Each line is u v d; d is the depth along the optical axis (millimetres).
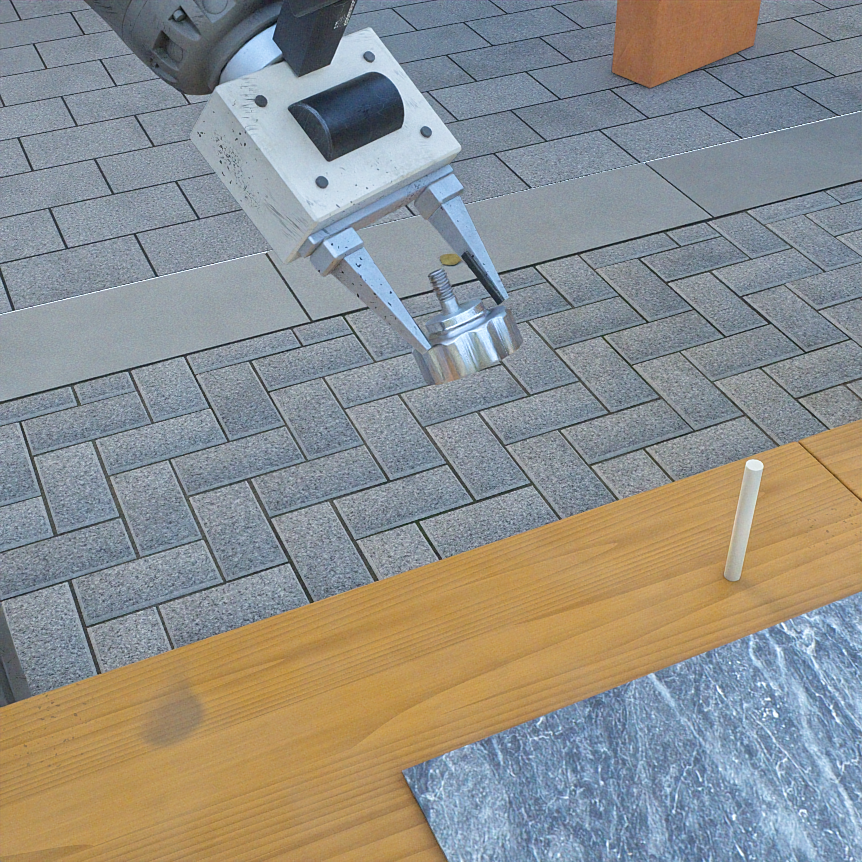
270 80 591
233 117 575
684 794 708
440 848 688
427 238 2747
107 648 1843
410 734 747
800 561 856
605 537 876
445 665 788
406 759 733
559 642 802
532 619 817
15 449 2199
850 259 2665
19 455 2187
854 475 924
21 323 2505
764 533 877
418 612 823
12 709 764
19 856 686
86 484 2127
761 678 772
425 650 797
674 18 3270
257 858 684
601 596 832
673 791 710
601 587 839
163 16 584
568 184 2933
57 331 2482
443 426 2241
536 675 781
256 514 2067
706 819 695
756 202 2861
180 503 2088
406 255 2693
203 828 699
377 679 779
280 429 2238
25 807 710
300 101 584
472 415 2264
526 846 683
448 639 804
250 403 2296
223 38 594
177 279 2627
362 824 700
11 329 2489
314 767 729
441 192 631
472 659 791
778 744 734
